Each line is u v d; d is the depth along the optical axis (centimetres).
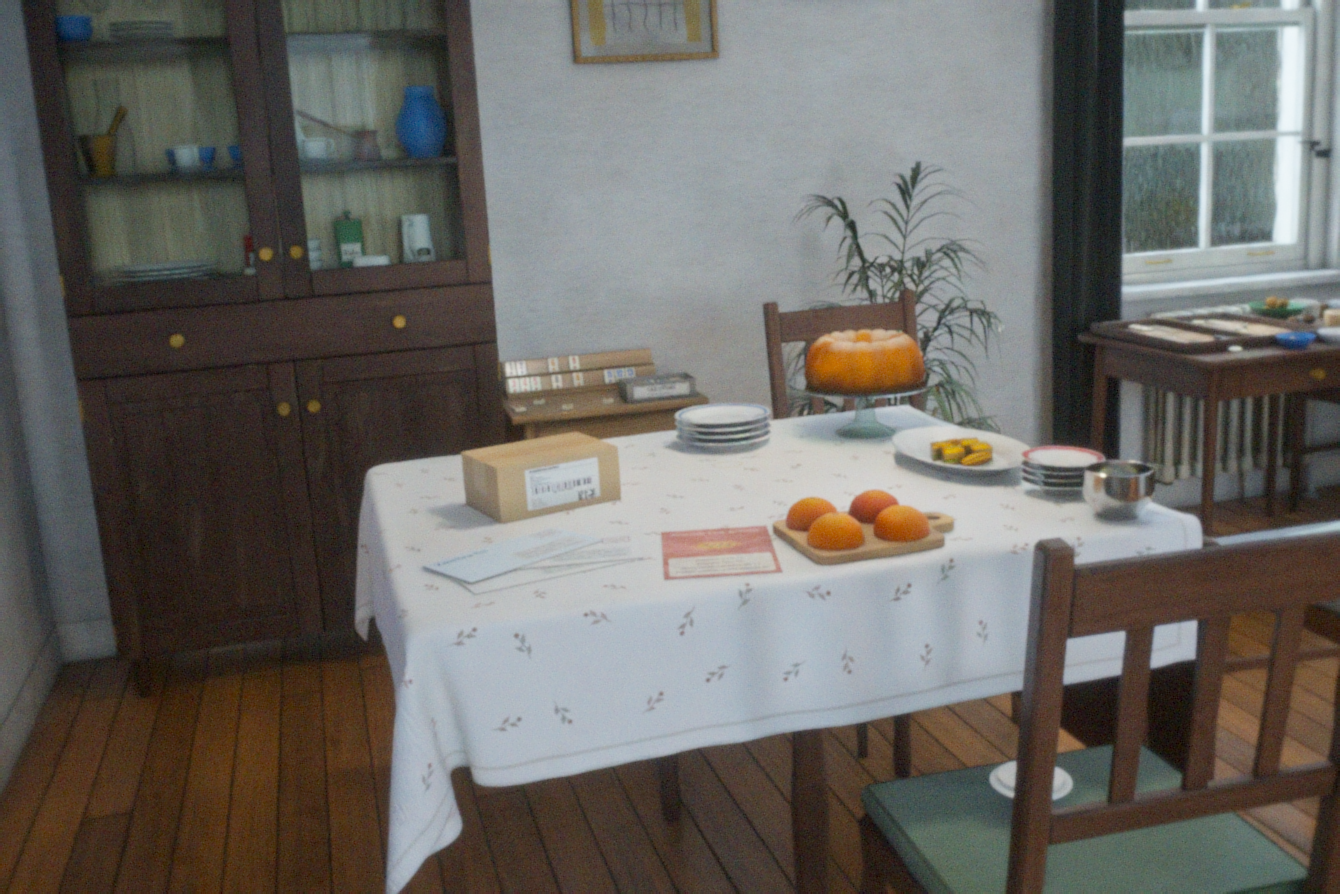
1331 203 443.5
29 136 331.0
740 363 393.9
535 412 344.5
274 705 321.9
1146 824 128.0
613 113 369.5
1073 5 384.6
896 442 219.5
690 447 236.1
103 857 253.4
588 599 159.3
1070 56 388.5
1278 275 439.0
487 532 190.2
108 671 349.7
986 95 398.6
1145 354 368.8
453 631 151.5
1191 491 445.5
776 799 262.7
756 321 392.7
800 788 173.7
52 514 349.8
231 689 333.3
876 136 391.7
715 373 392.4
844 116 387.8
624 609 156.3
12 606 312.1
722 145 379.7
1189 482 444.6
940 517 180.1
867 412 256.8
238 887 240.5
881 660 165.7
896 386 229.0
